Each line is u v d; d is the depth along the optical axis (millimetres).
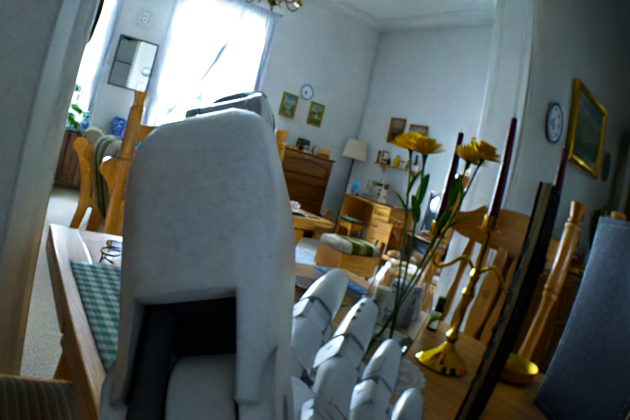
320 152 6501
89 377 472
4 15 1070
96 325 604
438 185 5408
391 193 6198
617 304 420
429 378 634
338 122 6972
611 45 2321
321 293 155
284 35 6461
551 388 509
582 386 432
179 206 50
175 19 5809
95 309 656
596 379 406
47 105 1124
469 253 1130
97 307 666
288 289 52
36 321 2048
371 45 7020
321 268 1208
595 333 451
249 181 50
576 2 2022
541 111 1917
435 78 5771
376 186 6137
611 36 2315
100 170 2803
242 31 6192
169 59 5878
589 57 2142
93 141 3884
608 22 2278
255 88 6416
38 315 2118
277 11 6243
